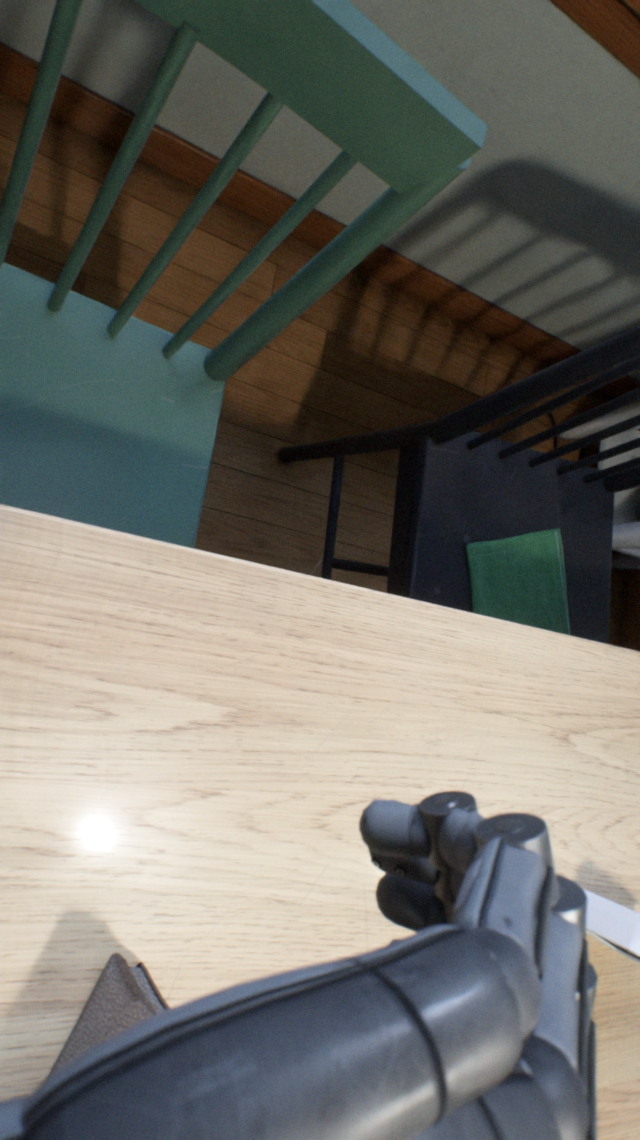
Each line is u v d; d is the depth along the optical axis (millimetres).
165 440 797
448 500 1005
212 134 1180
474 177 1178
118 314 738
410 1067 104
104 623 465
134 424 780
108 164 1234
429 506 987
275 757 525
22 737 438
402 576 1008
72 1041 436
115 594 469
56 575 451
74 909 450
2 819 431
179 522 802
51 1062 440
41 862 441
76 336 751
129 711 471
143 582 479
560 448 1039
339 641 556
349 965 115
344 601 560
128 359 778
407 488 1027
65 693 451
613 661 722
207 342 1318
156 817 479
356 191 1263
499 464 1057
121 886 465
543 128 1052
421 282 1499
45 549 448
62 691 450
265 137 1166
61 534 453
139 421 783
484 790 628
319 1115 97
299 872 532
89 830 456
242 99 1093
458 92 1013
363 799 563
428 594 982
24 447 721
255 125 504
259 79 471
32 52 1069
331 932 545
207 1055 99
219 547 1318
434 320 1598
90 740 458
